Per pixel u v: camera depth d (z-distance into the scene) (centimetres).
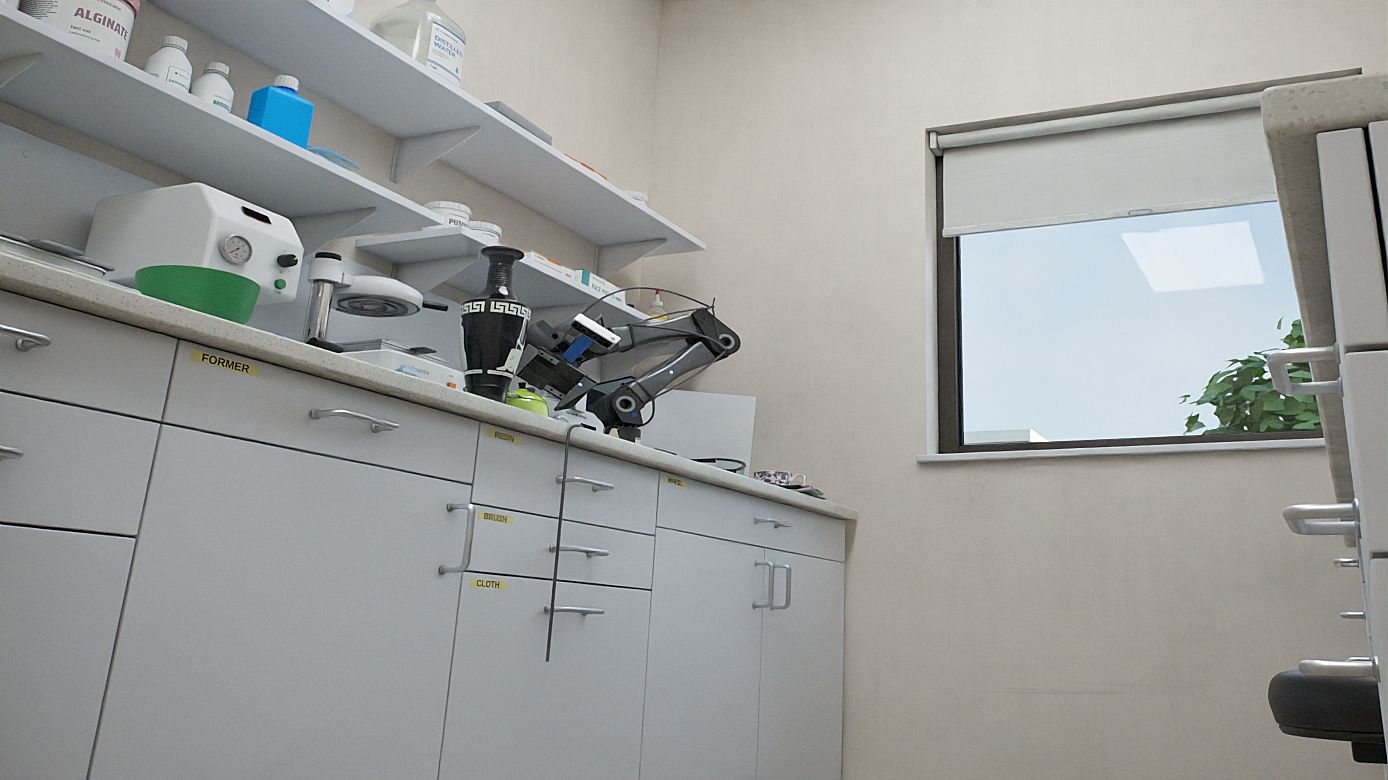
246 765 131.7
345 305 225.0
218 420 133.5
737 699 235.2
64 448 117.0
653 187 351.8
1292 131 54.5
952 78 327.2
